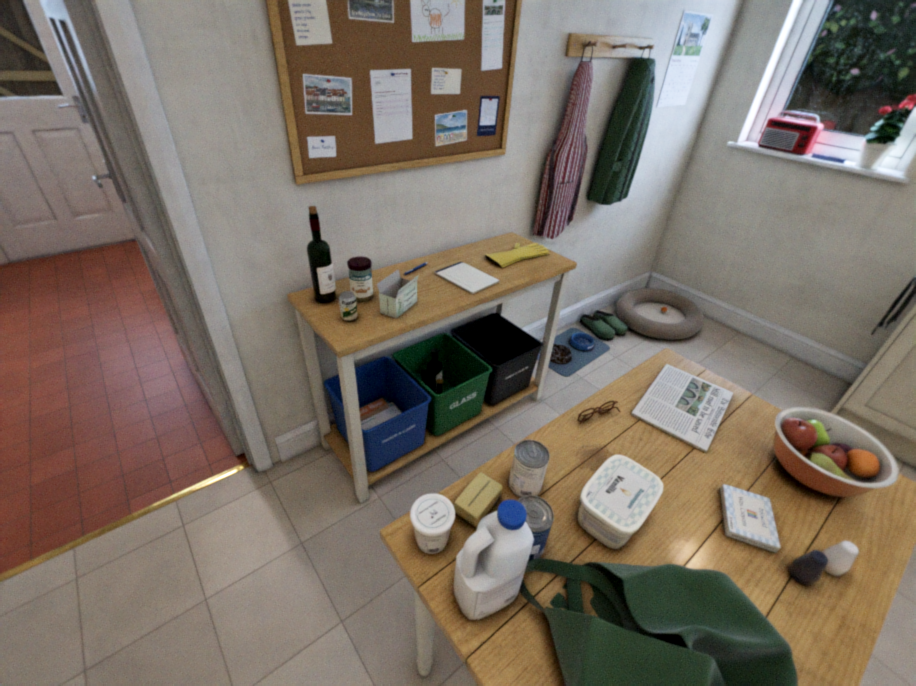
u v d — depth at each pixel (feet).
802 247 8.293
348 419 4.827
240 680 4.152
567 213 7.287
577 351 8.741
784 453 3.263
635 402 4.002
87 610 4.566
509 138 5.957
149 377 7.522
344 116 4.414
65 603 4.609
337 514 5.608
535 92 5.843
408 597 4.835
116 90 3.419
